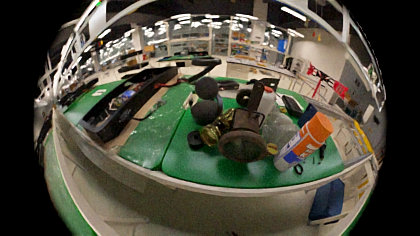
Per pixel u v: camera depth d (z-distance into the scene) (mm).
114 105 551
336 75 1983
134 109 500
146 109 553
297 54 4811
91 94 875
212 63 294
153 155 351
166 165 328
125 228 442
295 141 235
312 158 329
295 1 143
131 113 479
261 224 615
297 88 3343
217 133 325
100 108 517
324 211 332
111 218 249
